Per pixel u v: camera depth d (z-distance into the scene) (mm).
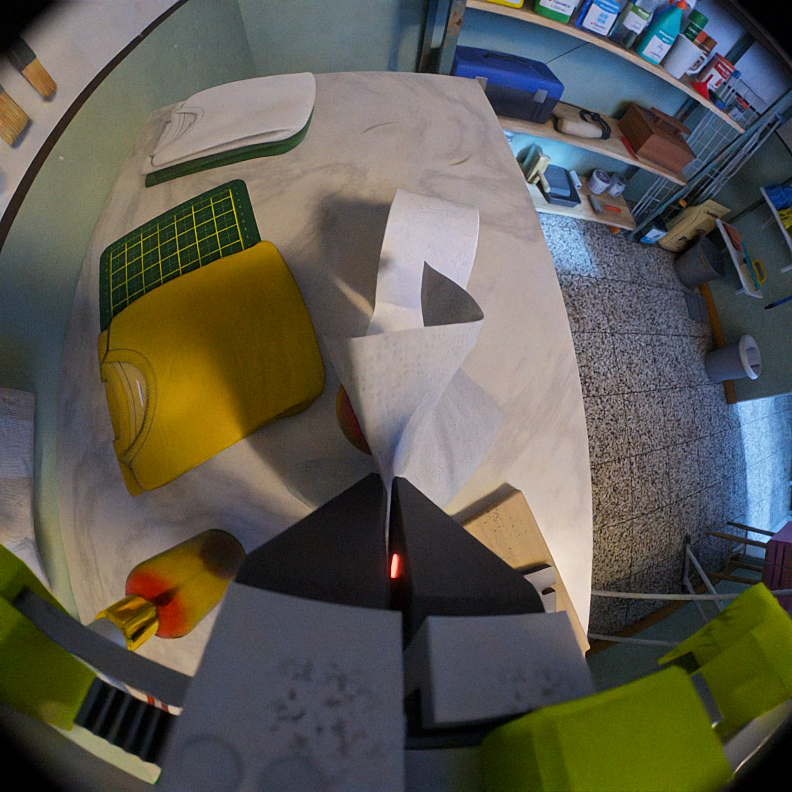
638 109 759
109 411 239
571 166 1305
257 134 279
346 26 620
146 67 263
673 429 1244
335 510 70
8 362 172
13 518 134
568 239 1364
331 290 283
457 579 51
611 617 1067
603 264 1360
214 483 246
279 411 240
